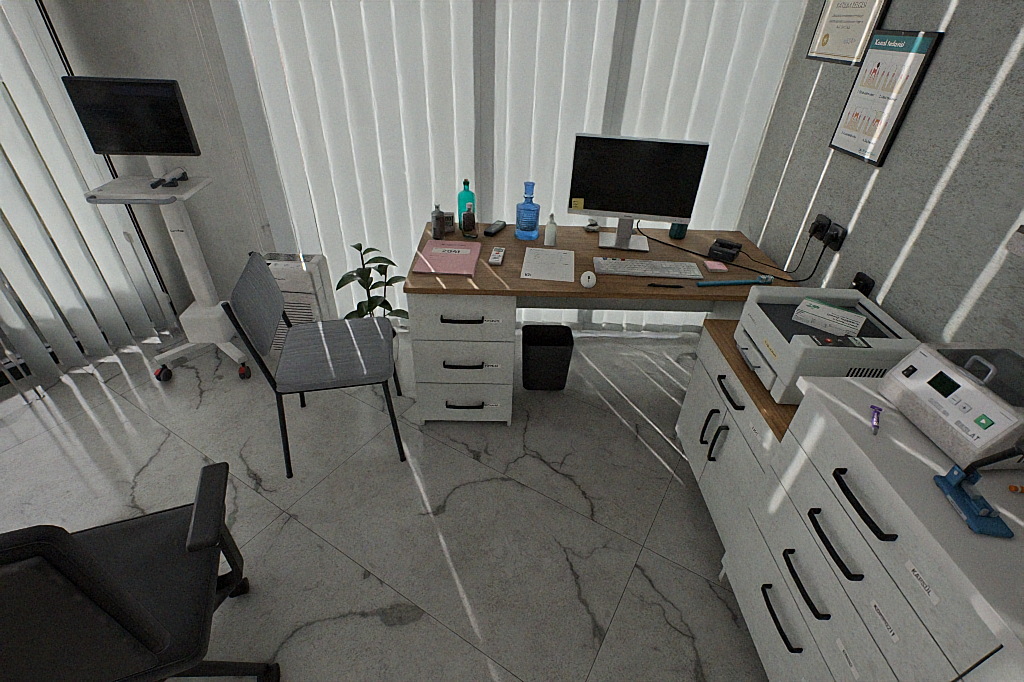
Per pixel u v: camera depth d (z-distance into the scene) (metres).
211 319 2.368
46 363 2.303
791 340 1.346
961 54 1.303
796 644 1.197
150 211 2.537
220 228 2.598
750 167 2.359
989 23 1.231
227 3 1.948
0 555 0.641
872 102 1.583
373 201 2.421
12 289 3.102
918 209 1.424
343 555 1.670
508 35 2.023
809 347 1.292
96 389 2.322
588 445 2.144
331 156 2.298
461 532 1.761
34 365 2.303
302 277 2.244
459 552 1.696
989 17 1.231
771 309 1.519
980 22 1.254
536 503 1.879
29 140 1.993
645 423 2.276
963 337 1.279
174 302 2.851
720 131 2.267
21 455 1.976
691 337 2.913
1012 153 1.168
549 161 2.324
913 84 1.428
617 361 2.679
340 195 2.404
